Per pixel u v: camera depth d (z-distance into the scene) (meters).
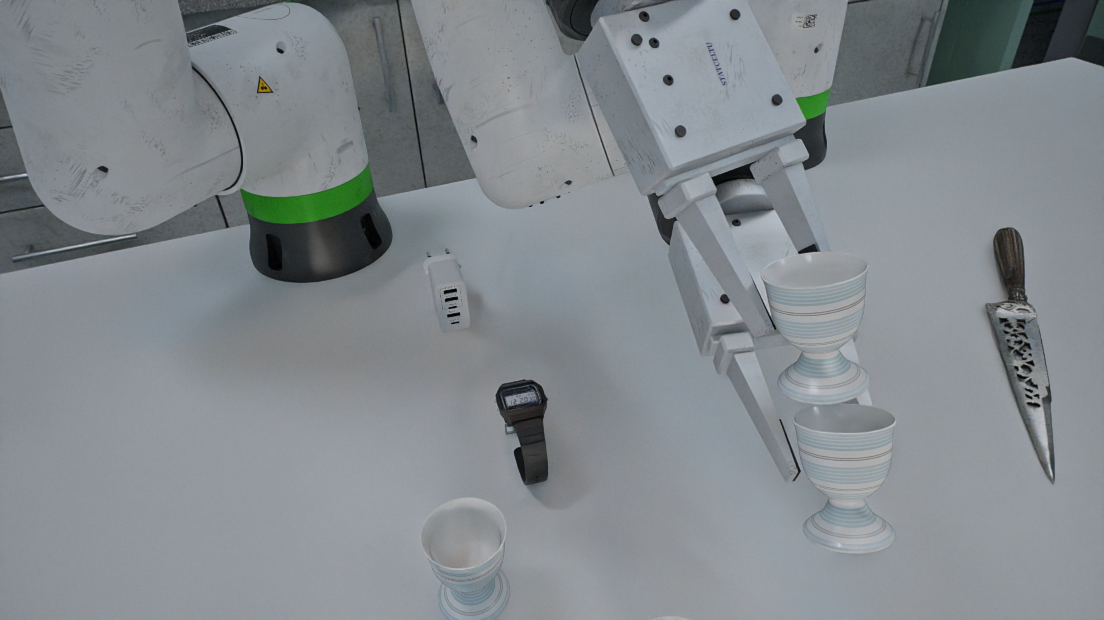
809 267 0.381
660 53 0.368
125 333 0.699
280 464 0.556
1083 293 0.698
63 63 0.467
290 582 0.473
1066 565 0.464
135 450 0.574
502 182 0.583
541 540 0.493
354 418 0.594
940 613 0.440
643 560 0.477
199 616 0.456
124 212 0.557
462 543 0.455
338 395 0.617
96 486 0.545
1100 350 0.630
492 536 0.448
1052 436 0.548
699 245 0.377
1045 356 0.626
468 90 0.548
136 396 0.625
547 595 0.459
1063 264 0.739
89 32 0.461
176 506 0.527
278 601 0.462
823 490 0.374
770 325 0.365
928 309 0.686
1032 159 0.935
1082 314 0.672
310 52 0.663
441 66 0.552
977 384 0.601
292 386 0.629
